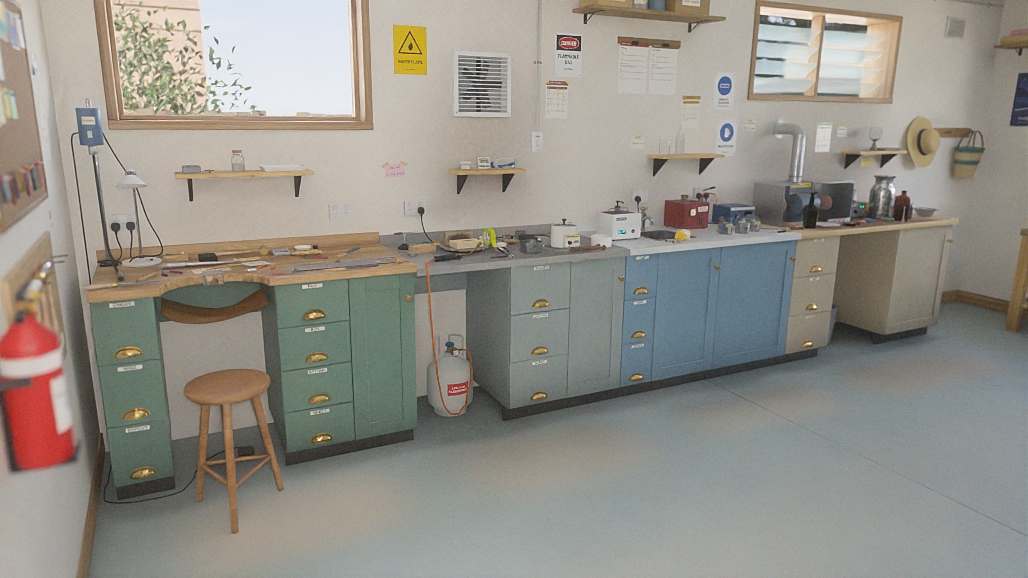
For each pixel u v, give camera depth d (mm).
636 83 4228
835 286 5278
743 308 4254
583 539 2675
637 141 4324
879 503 2949
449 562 2528
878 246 4927
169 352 3350
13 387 1501
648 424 3681
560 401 3845
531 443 3453
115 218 3101
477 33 3708
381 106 3559
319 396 3117
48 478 1992
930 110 5545
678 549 2620
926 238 4939
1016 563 2560
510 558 2555
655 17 4080
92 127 2842
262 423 2866
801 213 4678
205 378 2780
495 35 3756
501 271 3541
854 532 2740
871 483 3111
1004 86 5738
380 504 2898
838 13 4851
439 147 3748
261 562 2516
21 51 2227
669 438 3523
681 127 4345
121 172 3098
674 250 3849
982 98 5818
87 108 2819
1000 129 5796
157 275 2906
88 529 2536
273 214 3432
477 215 3936
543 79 3942
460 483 3071
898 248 4806
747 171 4795
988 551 2629
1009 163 5760
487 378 3837
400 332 3255
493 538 2675
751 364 4482
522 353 3581
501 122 3881
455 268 3265
